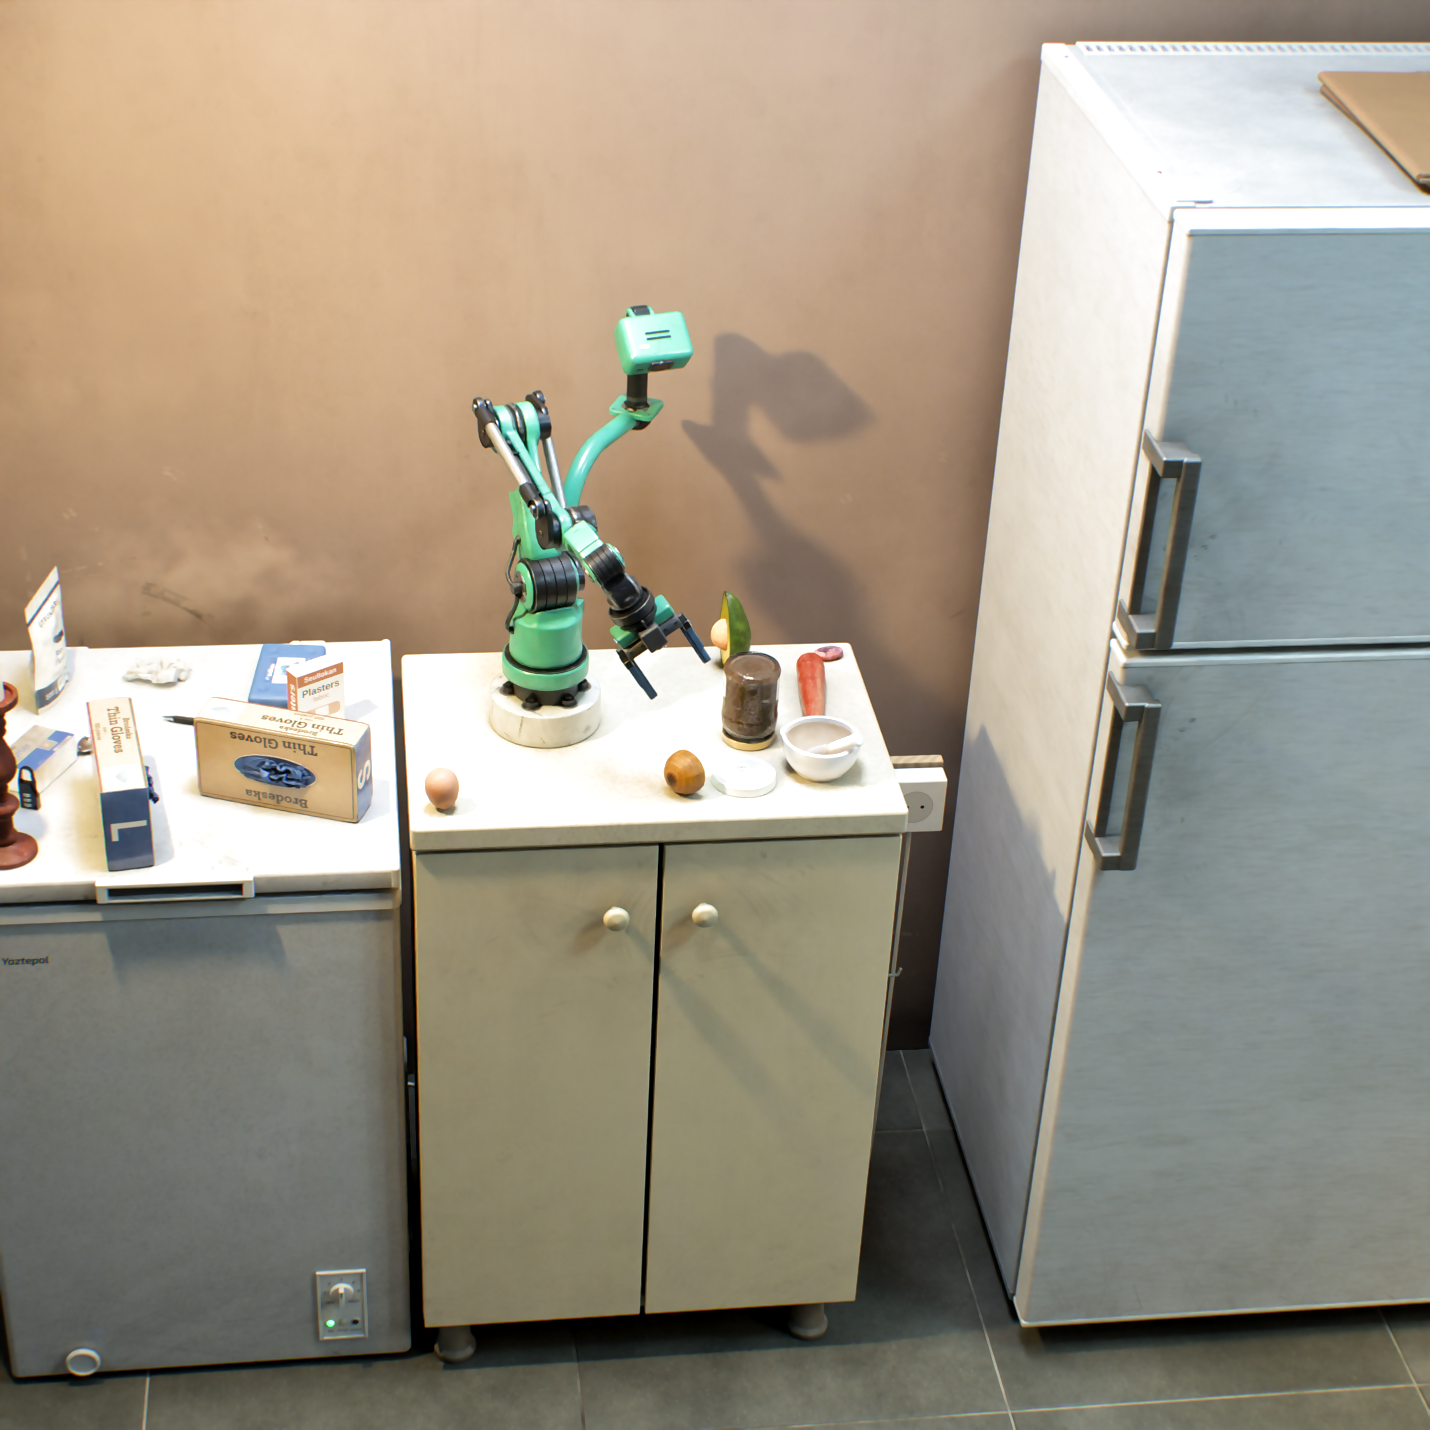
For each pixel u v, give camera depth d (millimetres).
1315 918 3284
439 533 3608
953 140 3392
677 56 3283
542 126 3310
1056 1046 3383
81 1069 3247
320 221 3340
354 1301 3520
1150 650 3055
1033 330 3385
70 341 3385
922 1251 3826
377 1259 3487
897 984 4157
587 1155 3395
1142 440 2925
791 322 3503
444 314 3432
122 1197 3369
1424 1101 3483
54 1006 3189
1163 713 3080
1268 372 2849
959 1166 3992
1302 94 3158
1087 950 3264
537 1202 3428
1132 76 3192
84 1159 3327
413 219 3355
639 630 3027
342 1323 3535
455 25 3225
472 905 3151
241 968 3194
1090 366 3125
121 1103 3285
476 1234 3445
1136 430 2948
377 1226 3454
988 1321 3707
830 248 3452
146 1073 3264
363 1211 3437
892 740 3897
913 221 3446
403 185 3328
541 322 3456
